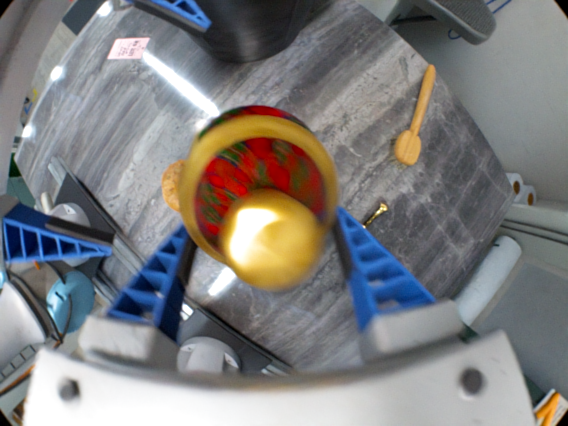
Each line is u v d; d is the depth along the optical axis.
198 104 0.355
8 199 0.051
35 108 0.334
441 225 0.392
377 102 0.358
